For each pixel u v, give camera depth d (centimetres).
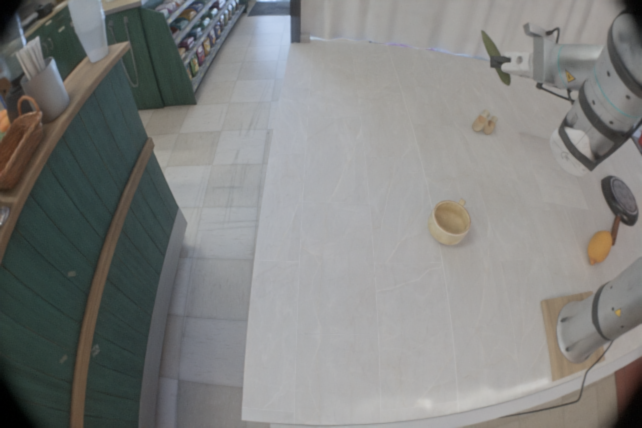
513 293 63.4
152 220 116.3
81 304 68.2
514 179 83.5
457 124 95.7
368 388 52.6
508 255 69.1
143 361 100.2
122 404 78.9
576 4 91.8
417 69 114.0
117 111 84.9
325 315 60.8
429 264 67.7
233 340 132.3
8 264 41.4
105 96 76.7
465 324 59.7
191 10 211.0
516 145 92.4
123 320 90.4
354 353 56.5
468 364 54.7
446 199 78.1
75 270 67.1
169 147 198.8
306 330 58.9
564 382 49.6
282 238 70.3
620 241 71.7
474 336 58.1
